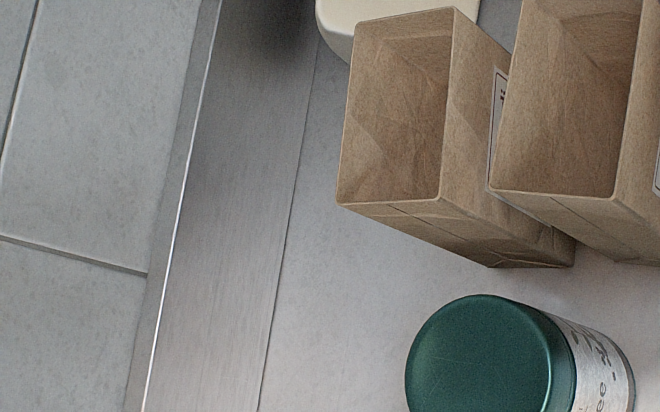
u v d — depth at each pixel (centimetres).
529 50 38.7
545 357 37.9
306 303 59.9
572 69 42.3
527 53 38.6
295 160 62.8
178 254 54.3
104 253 52.4
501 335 39.4
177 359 54.3
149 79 55.0
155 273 54.2
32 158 48.4
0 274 46.9
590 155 44.7
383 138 44.5
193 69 56.7
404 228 44.5
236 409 58.5
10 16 47.0
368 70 43.7
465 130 40.1
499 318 39.7
